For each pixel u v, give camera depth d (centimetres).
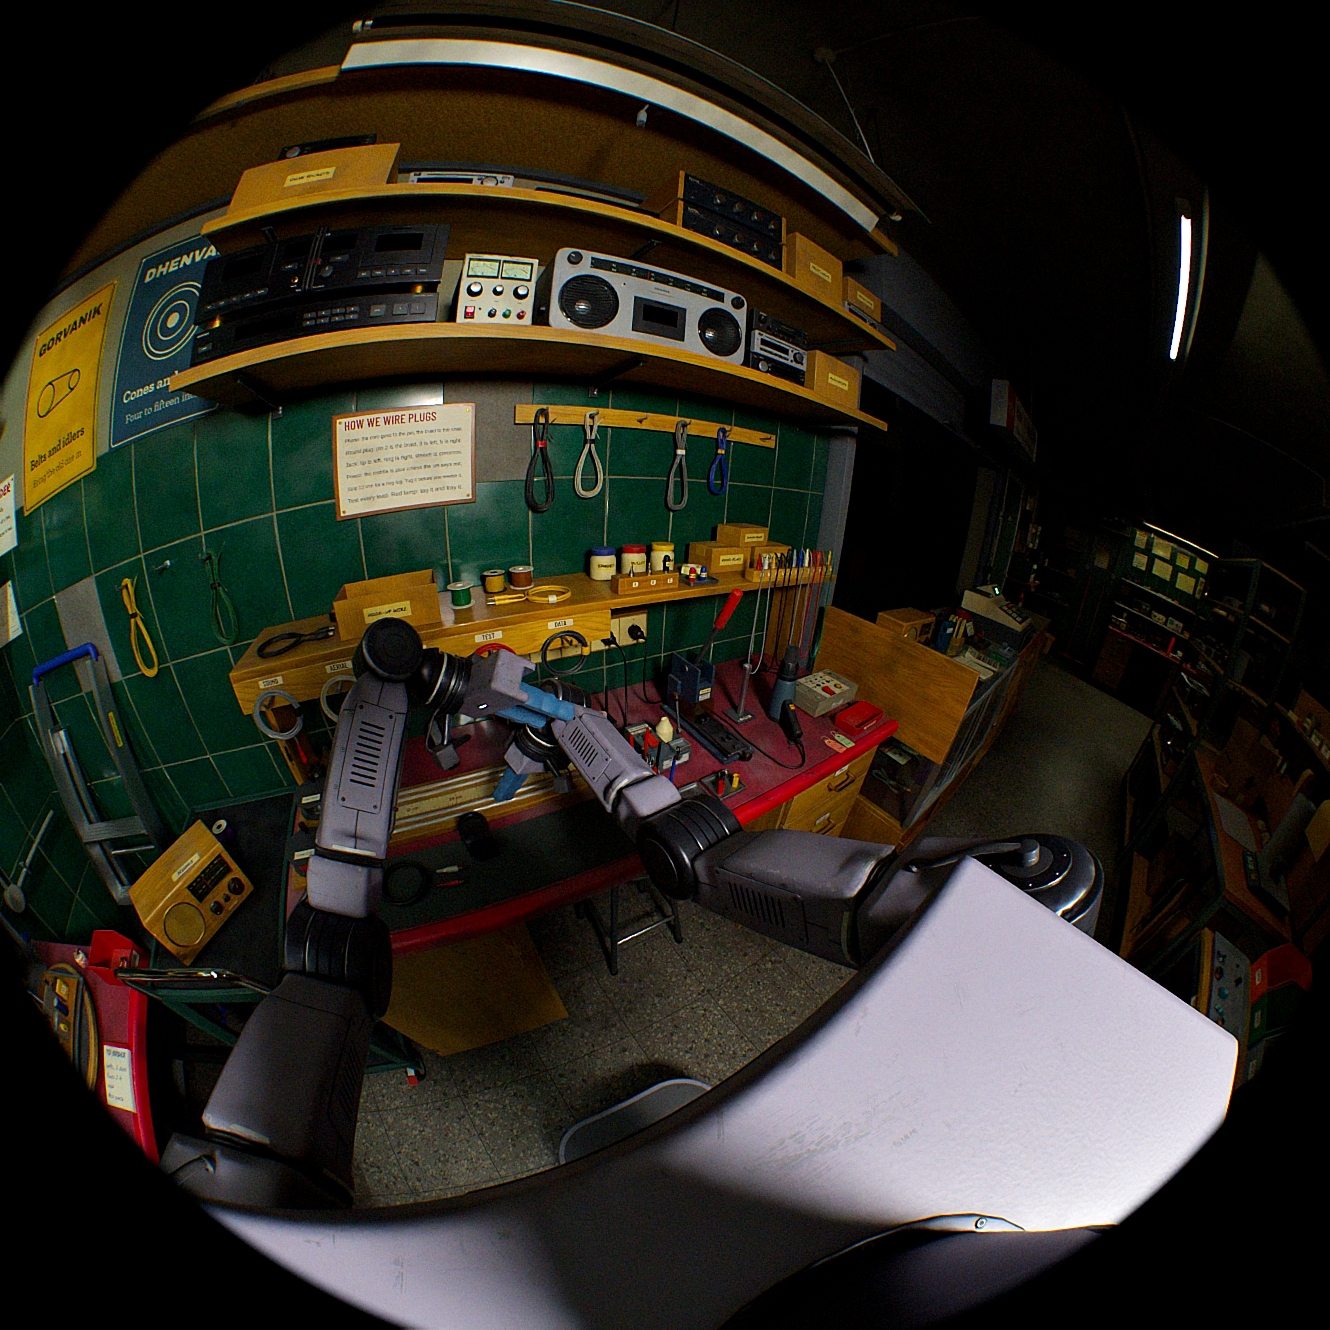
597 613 83.7
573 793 83.6
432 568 82.8
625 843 72.9
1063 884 12.2
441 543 81.7
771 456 121.9
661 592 91.2
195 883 33.4
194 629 50.8
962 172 48.1
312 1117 5.5
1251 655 143.2
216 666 56.9
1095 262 50.2
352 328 35.9
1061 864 13.2
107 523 25.8
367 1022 17.5
